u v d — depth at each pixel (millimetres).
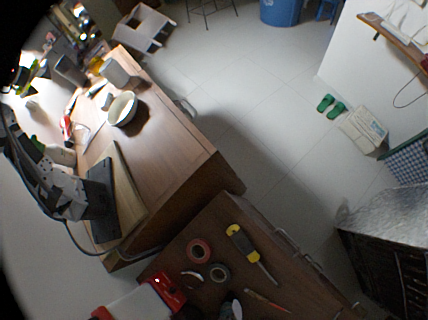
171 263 362
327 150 1251
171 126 331
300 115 1298
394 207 748
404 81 653
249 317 338
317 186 1209
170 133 329
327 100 1299
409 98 707
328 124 1285
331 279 1096
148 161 320
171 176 314
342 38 771
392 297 584
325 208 1183
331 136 1269
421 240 370
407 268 438
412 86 624
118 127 337
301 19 1558
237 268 361
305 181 1216
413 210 569
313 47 1444
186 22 1596
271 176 1224
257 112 1305
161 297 278
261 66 1388
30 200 117
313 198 1196
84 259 230
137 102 329
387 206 826
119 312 153
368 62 779
